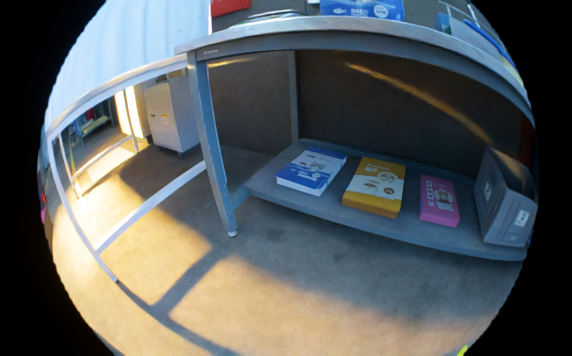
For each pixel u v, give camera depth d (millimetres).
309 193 921
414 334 481
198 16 734
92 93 455
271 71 1265
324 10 430
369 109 1099
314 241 926
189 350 479
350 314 620
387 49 335
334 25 330
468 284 568
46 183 1536
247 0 1031
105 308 496
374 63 957
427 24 680
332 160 1059
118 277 688
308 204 864
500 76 196
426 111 934
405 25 264
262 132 1536
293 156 1196
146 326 517
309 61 1122
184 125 1556
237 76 1400
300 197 903
